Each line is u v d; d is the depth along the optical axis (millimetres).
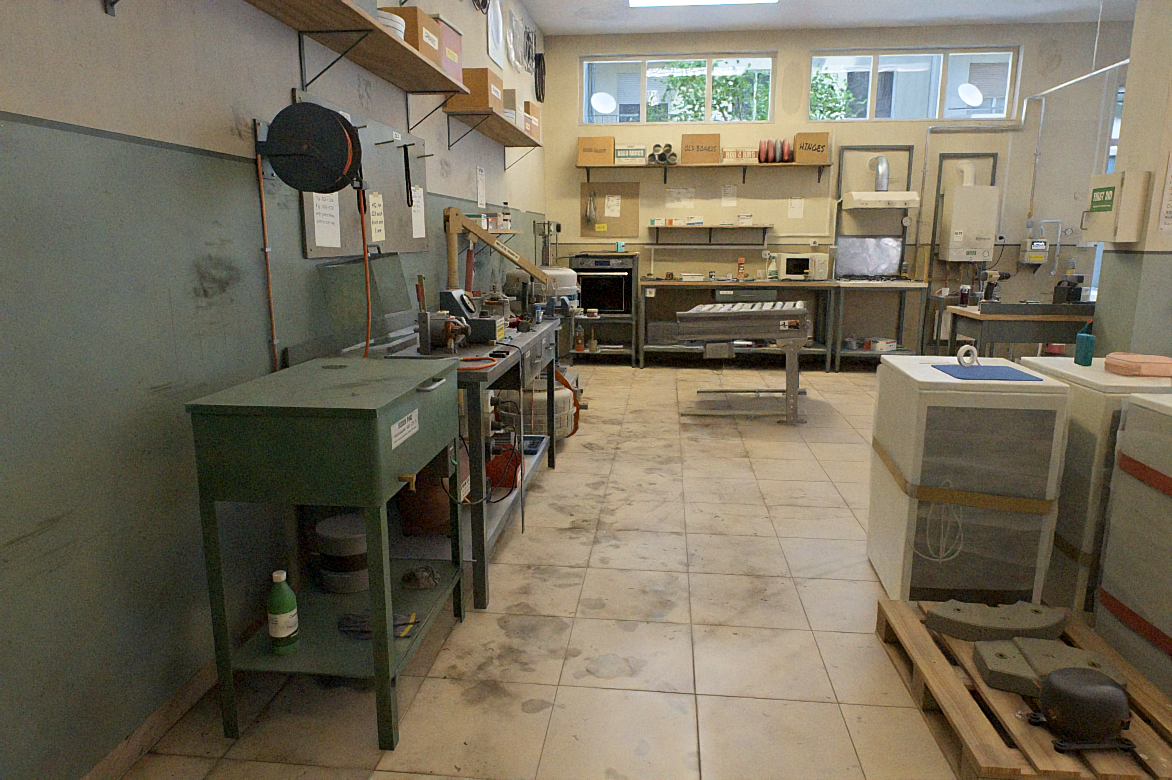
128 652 1841
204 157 2096
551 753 1910
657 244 7848
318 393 1897
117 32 1757
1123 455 2213
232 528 2275
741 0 6150
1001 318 4156
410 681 2218
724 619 2582
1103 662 2006
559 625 2540
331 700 2126
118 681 1809
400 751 1916
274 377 2111
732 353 5372
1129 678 2030
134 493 1849
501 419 4674
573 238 7927
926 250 7580
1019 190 7377
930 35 7187
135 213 1830
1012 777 1697
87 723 1713
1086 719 1711
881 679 2233
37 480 1561
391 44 2775
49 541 1595
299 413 1751
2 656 1487
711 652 2376
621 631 2502
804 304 5996
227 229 2214
